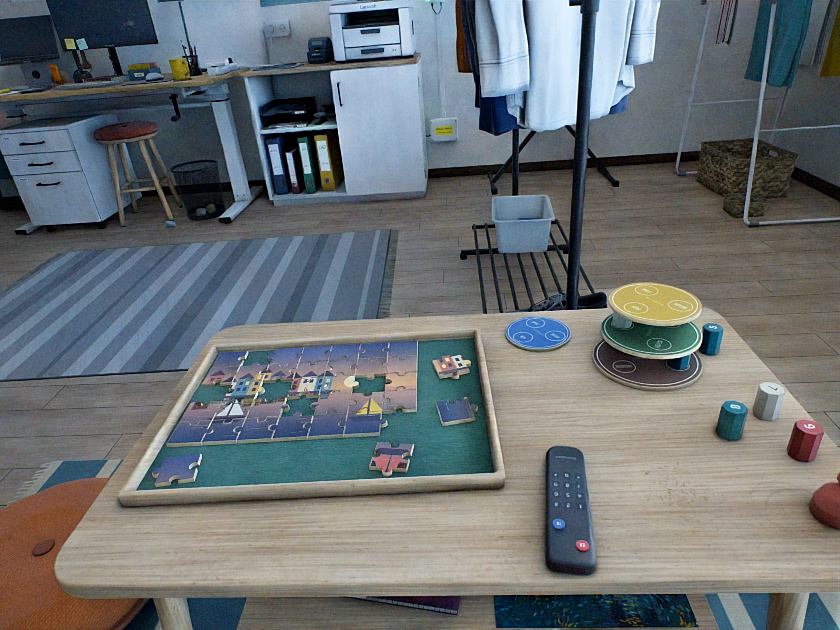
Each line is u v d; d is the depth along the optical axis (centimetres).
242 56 333.9
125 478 71.6
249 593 57.3
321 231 289.1
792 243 231.1
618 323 83.6
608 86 115.7
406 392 81.0
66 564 60.5
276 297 222.5
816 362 159.0
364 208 317.7
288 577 57.0
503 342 93.2
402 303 210.8
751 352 85.2
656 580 53.7
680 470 65.5
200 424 78.2
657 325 75.6
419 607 84.7
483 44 98.8
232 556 59.8
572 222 113.2
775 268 212.4
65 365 188.7
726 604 98.6
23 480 141.4
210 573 58.1
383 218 299.7
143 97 329.6
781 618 64.5
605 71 113.4
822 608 96.7
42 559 103.4
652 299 81.0
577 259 116.7
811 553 54.8
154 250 281.6
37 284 253.9
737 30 316.0
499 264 235.4
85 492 116.5
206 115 351.4
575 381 82.2
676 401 76.5
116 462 143.9
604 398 78.3
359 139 307.9
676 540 57.3
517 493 64.4
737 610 97.5
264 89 323.2
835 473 63.3
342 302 214.1
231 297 225.8
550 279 219.1
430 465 68.5
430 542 59.4
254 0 319.3
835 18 267.5
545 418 75.5
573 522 58.0
